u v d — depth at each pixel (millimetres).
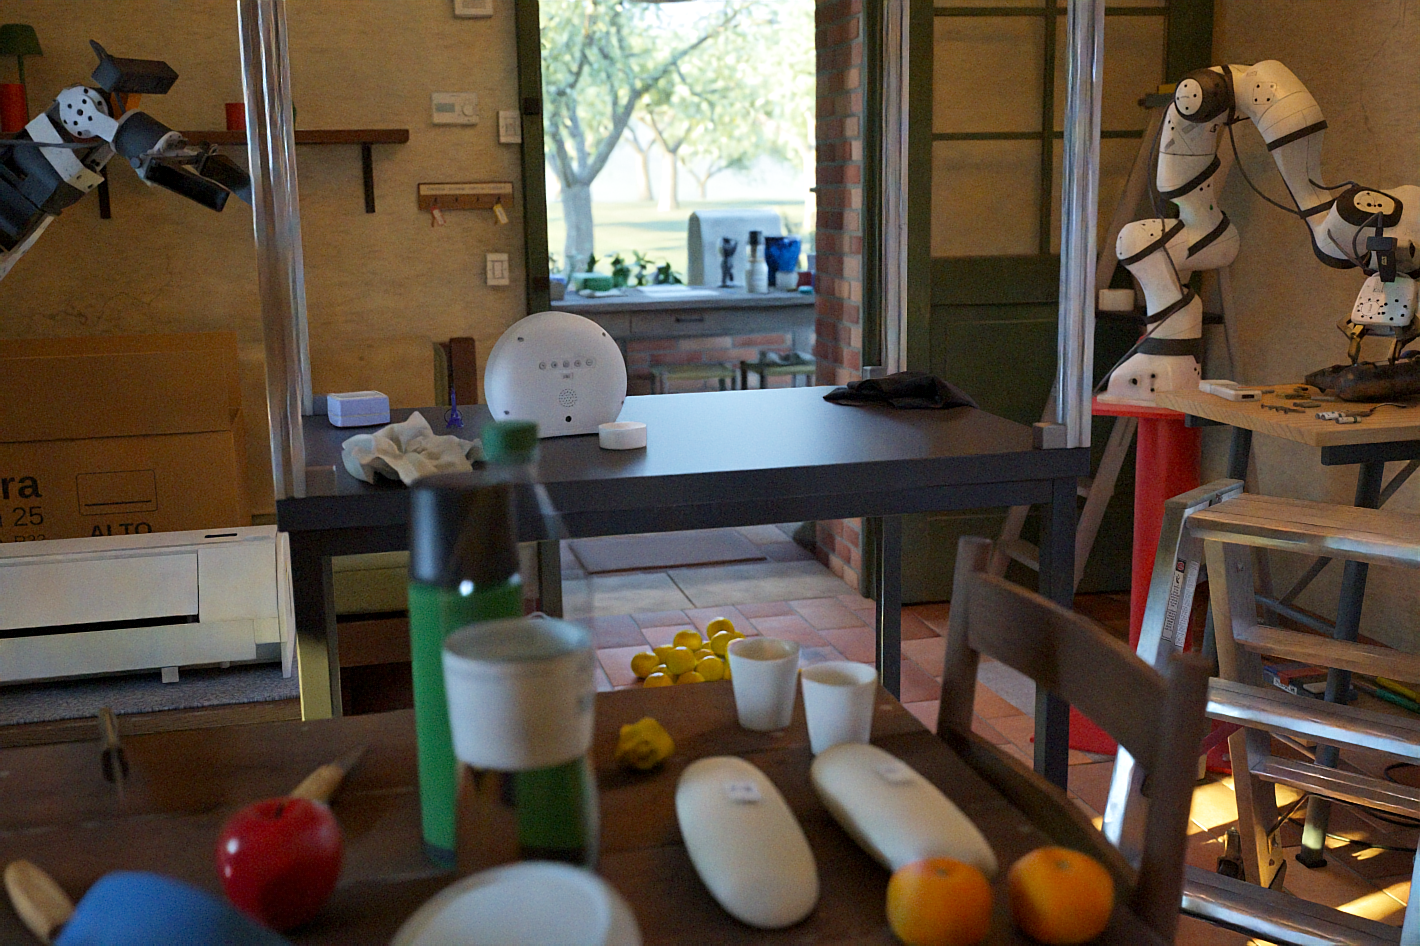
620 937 648
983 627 1202
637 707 1308
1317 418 2532
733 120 28504
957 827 954
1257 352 4068
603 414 1829
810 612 4245
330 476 1488
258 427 3719
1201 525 2018
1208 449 4332
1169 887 926
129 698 2263
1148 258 3069
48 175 1649
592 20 14090
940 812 968
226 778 1165
